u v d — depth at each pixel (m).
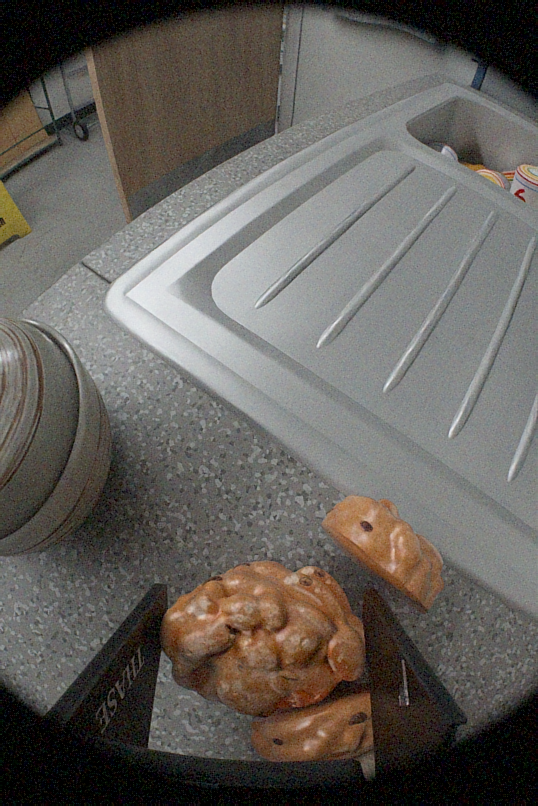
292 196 0.270
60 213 1.560
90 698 0.054
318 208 0.273
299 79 1.356
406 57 1.011
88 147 1.844
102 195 1.615
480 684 0.138
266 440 0.190
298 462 0.186
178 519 0.171
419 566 0.114
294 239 0.256
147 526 0.169
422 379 0.213
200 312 0.217
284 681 0.097
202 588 0.111
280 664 0.097
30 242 1.473
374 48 1.047
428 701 0.056
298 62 1.278
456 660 0.145
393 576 0.113
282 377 0.202
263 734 0.095
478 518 0.174
